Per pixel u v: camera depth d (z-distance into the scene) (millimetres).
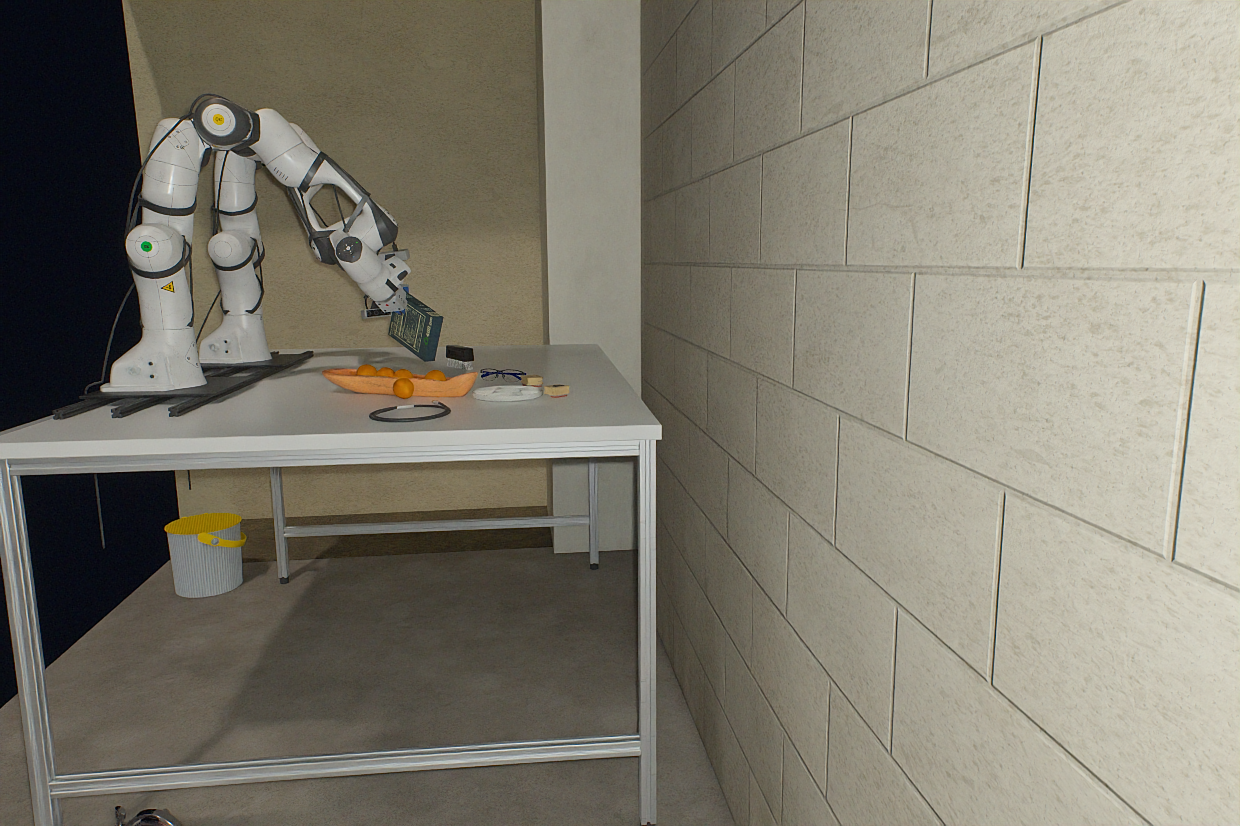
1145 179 623
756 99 1560
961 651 897
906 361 998
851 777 1209
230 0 3736
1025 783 794
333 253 2155
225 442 1613
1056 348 727
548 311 3466
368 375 2118
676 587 2488
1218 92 561
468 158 3965
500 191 4008
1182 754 608
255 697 2458
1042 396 747
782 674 1508
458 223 4010
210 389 2029
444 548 3679
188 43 3745
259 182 3876
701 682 2185
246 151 2418
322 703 2418
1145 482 631
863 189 1105
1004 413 805
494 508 4260
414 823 1903
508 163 3990
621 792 2002
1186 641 599
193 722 2333
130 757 2177
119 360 2029
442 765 1781
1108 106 659
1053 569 740
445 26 3855
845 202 1164
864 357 1116
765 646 1606
